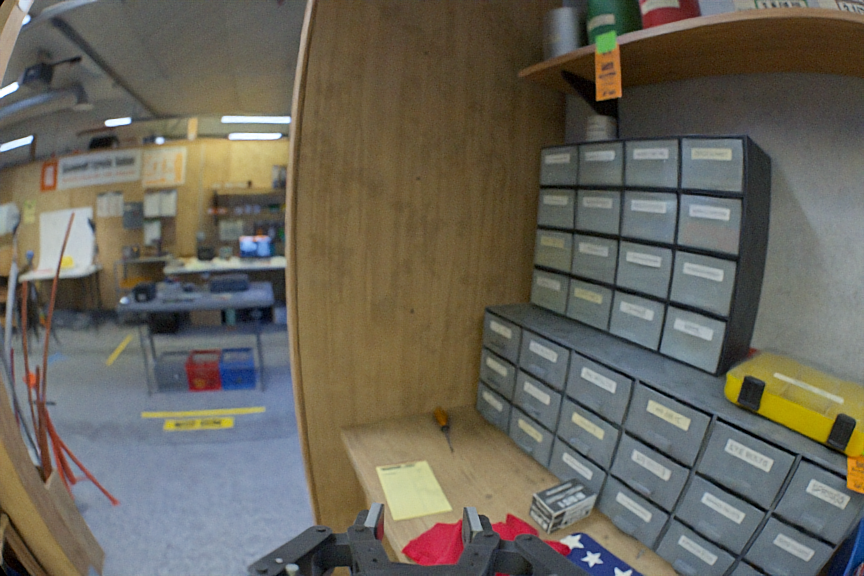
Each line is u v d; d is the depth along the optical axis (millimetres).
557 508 511
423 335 905
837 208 359
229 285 2588
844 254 355
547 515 513
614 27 581
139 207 3590
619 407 529
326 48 665
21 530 374
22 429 1219
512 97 879
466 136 848
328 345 806
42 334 2712
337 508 898
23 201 2646
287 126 6376
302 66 651
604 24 592
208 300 2324
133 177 3534
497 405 837
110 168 3339
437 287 896
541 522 525
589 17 626
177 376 2372
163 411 2091
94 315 3552
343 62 689
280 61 2187
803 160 411
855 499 153
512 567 145
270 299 2486
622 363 553
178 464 1623
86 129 3974
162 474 1500
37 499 473
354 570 131
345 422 860
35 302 2999
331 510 891
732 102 525
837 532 159
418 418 875
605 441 551
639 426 491
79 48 1073
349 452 738
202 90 2541
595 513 548
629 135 783
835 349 372
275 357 3296
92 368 2378
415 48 747
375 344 855
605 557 440
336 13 651
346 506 909
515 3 823
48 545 446
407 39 733
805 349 433
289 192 728
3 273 2266
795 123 408
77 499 1025
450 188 858
